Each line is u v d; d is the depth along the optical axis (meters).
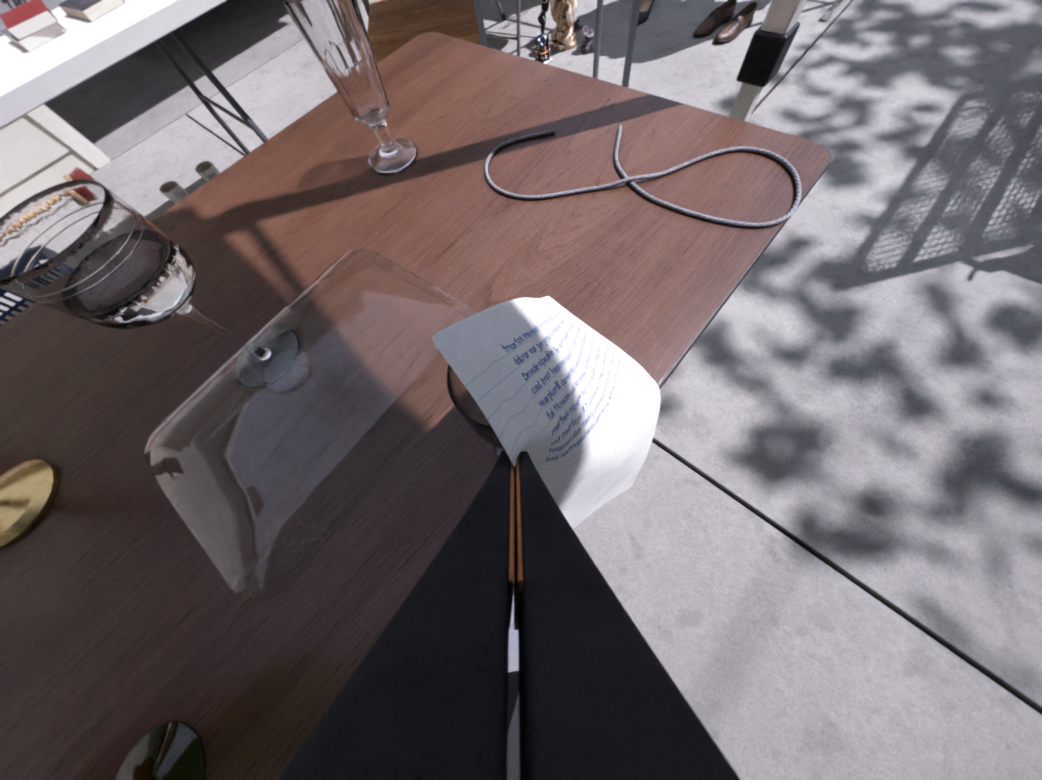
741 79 0.469
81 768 0.252
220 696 0.258
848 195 1.268
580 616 0.070
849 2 1.770
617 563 0.894
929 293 1.074
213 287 0.444
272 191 0.512
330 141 0.546
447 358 0.120
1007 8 1.570
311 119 0.581
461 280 0.392
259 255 0.457
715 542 0.883
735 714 0.749
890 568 0.814
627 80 1.360
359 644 0.260
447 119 0.526
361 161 0.512
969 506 0.841
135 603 0.295
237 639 0.273
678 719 0.054
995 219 1.147
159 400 0.381
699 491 0.936
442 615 0.068
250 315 0.415
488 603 0.071
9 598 0.312
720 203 0.386
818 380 1.013
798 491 0.904
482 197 0.444
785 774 0.703
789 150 0.404
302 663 0.260
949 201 1.199
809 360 1.040
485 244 0.409
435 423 0.325
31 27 0.906
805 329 1.082
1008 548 0.799
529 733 0.053
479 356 0.131
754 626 0.805
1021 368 0.951
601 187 0.416
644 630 0.830
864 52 1.581
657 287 0.352
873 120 1.402
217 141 2.056
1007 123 1.303
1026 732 0.682
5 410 0.406
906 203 1.220
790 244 1.216
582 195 0.421
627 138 0.452
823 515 0.875
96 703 0.268
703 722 0.751
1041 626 0.740
